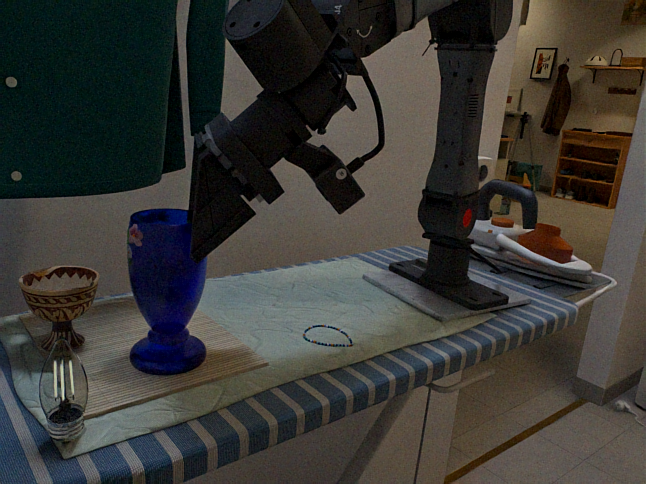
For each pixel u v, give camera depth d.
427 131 1.167
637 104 6.524
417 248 1.066
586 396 2.293
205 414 0.489
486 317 0.753
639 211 2.050
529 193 0.995
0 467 0.408
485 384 2.359
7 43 0.536
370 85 0.534
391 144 1.111
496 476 1.790
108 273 0.819
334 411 0.536
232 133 0.464
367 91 1.035
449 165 0.750
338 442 1.264
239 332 0.652
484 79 0.717
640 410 2.249
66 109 0.587
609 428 2.106
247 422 0.485
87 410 0.474
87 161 0.613
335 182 0.522
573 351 2.739
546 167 7.502
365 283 0.849
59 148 0.596
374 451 0.832
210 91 0.671
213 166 0.483
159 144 0.660
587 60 6.730
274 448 1.139
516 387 2.354
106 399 0.492
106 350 0.577
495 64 1.247
